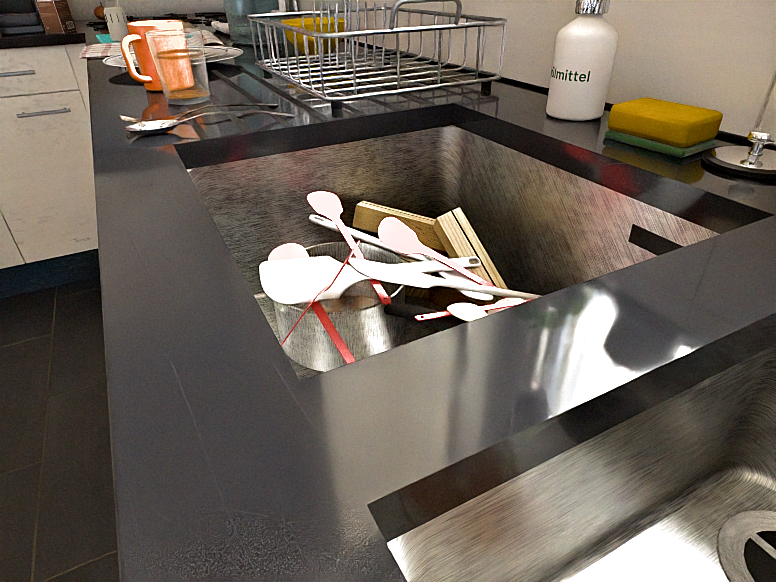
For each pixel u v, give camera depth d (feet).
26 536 3.710
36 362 5.371
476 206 2.357
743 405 1.074
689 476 1.111
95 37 4.934
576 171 1.756
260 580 0.519
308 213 2.224
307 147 2.073
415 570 0.735
